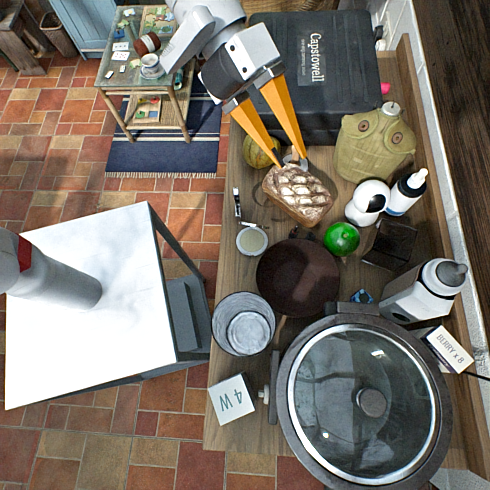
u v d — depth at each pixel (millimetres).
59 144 2006
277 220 723
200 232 1712
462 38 614
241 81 343
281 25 789
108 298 715
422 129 728
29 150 2004
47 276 539
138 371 653
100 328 691
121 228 779
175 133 1968
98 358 668
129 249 756
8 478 1346
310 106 687
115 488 1307
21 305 723
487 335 522
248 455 1318
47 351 681
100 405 1427
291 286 661
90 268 745
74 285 616
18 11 1974
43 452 1373
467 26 599
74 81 2206
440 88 689
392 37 935
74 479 1328
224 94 361
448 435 416
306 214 637
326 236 643
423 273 488
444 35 679
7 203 1866
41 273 531
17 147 2020
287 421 434
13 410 1445
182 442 1352
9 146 2027
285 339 625
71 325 698
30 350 684
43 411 1434
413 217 703
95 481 1321
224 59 329
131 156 1925
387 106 551
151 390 1436
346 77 711
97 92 2152
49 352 679
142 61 1499
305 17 794
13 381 662
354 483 404
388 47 962
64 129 2049
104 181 1881
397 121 552
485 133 542
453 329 582
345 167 693
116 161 1920
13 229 1798
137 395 1432
